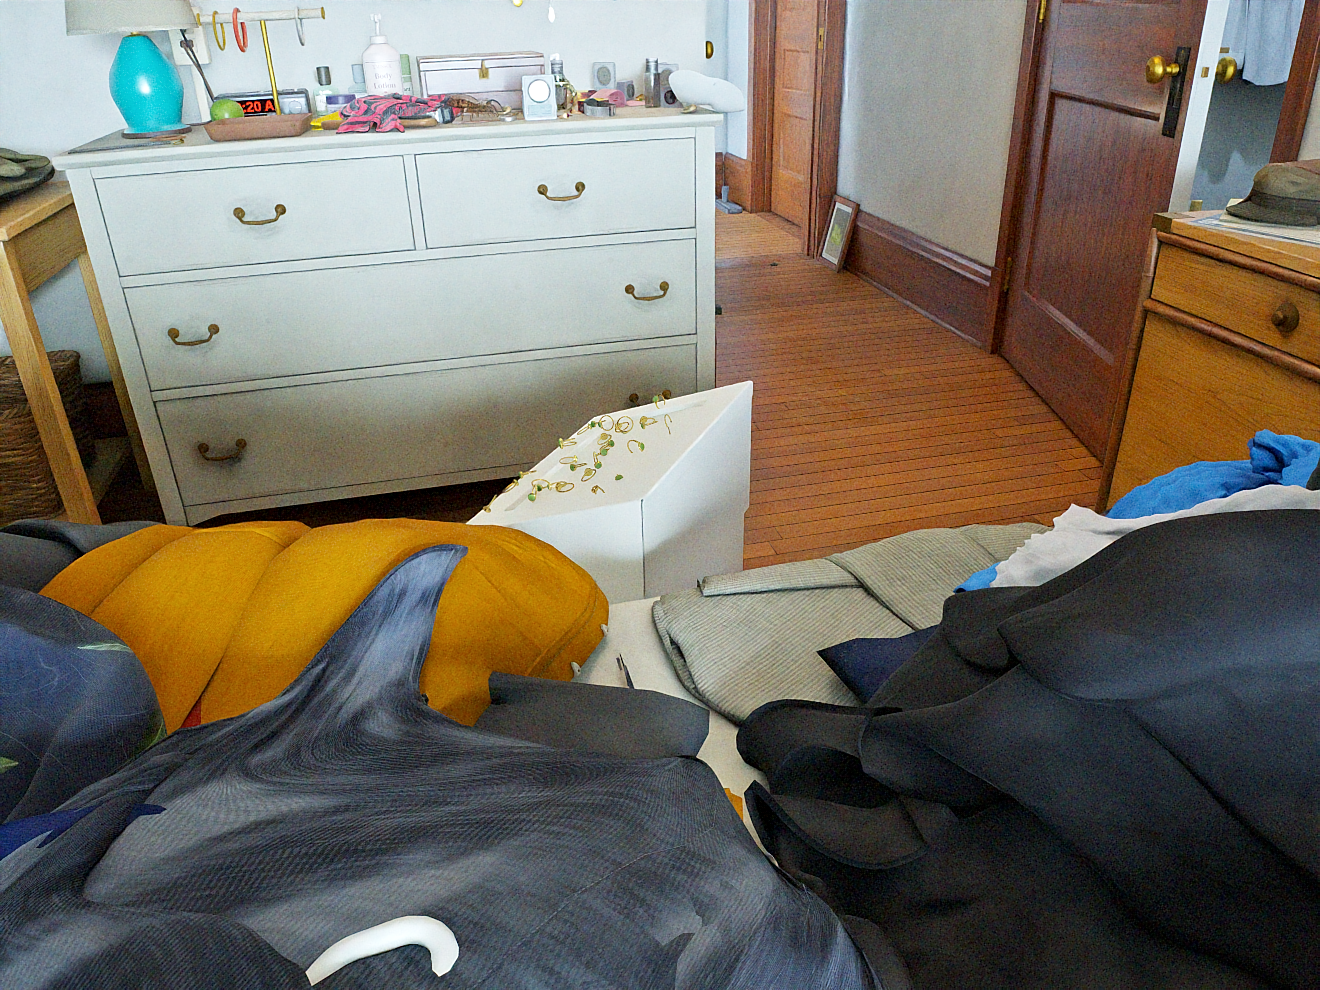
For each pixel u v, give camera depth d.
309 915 0.287
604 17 2.201
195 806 0.343
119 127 2.058
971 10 2.963
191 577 0.522
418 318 1.924
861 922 0.434
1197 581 0.464
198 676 0.486
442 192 1.826
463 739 0.465
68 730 0.377
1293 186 1.564
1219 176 3.460
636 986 0.247
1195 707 0.448
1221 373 1.622
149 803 0.338
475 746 0.454
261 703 0.474
